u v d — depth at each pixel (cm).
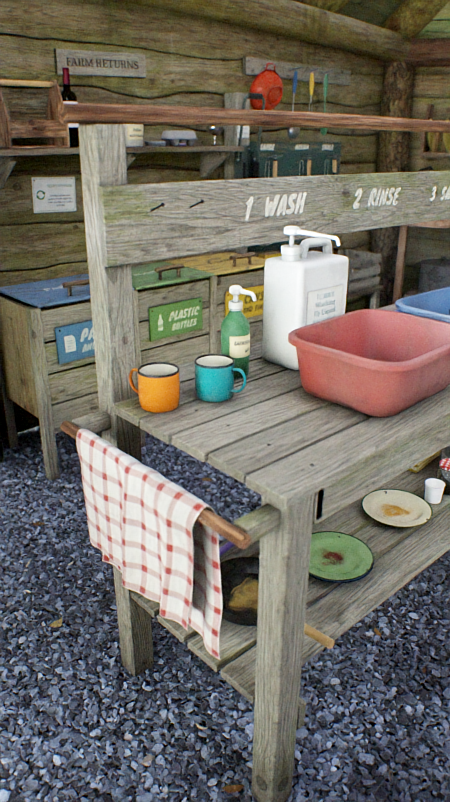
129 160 275.9
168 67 295.1
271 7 300.4
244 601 149.5
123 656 167.0
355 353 150.0
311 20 320.1
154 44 286.3
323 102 374.4
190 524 101.5
